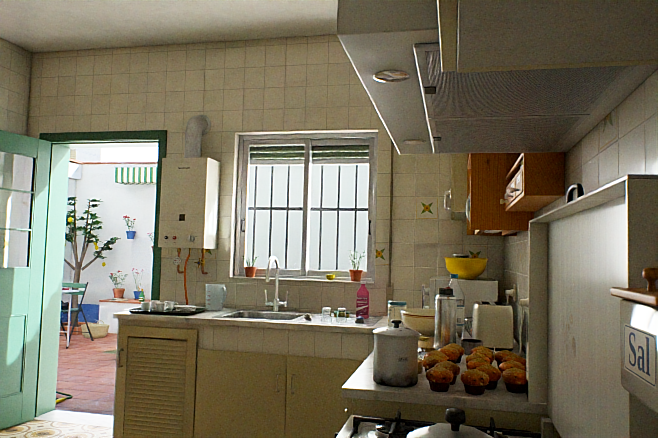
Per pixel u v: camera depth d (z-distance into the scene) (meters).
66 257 8.812
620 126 1.043
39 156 4.065
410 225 3.562
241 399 3.108
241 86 3.883
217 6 3.379
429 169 3.560
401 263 3.558
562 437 1.274
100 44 4.067
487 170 2.201
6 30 3.850
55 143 4.230
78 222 8.946
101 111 4.114
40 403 4.160
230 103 3.893
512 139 1.350
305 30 3.707
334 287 3.642
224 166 3.870
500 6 0.505
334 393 2.996
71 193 8.908
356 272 3.606
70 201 8.887
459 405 1.554
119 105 4.084
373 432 1.438
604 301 0.936
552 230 1.439
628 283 0.656
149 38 3.925
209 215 3.700
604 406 0.927
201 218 3.642
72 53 4.203
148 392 3.236
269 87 3.838
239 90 3.885
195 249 3.875
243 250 3.882
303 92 3.781
